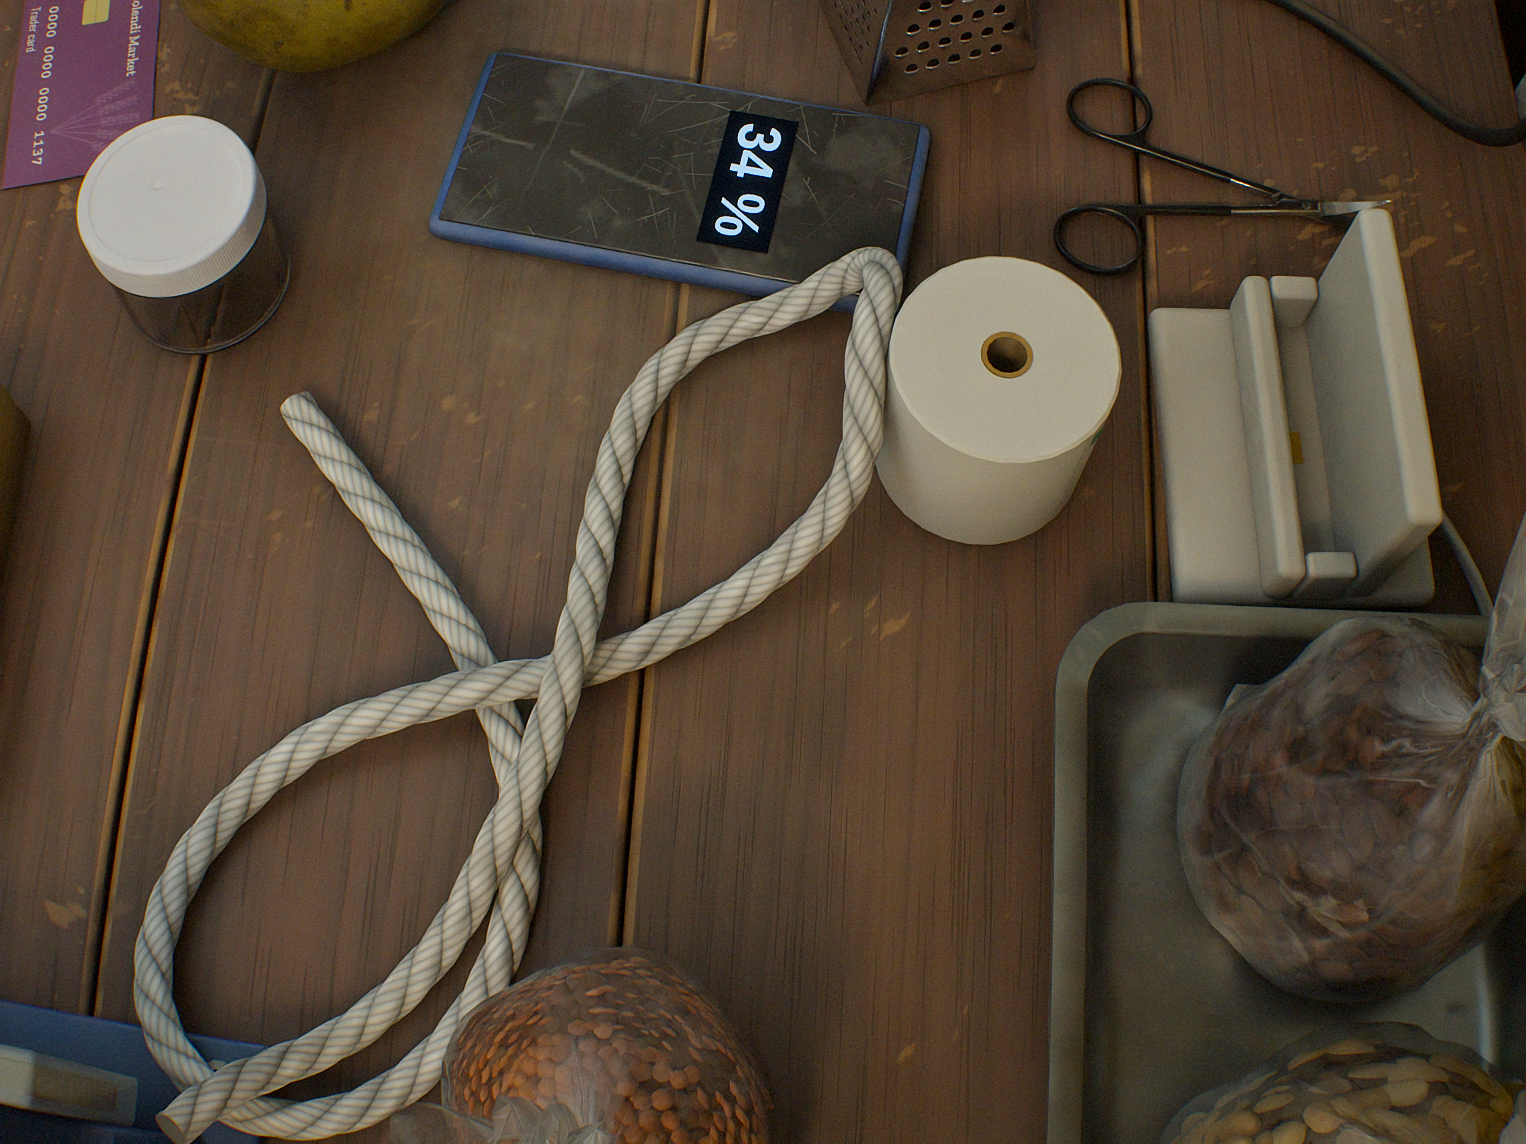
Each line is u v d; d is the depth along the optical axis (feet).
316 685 1.546
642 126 1.781
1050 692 1.567
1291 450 1.563
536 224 1.725
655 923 1.463
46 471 1.626
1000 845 1.503
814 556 1.618
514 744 1.491
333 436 1.617
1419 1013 1.427
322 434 1.614
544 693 1.464
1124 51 1.892
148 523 1.607
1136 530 1.640
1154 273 1.767
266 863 1.471
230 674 1.546
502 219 1.727
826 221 1.737
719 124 1.785
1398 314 1.475
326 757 1.484
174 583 1.583
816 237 1.729
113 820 1.482
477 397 1.679
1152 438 1.693
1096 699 1.515
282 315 1.712
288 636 1.565
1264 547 1.556
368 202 1.773
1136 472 1.666
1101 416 1.470
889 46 1.778
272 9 1.676
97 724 1.517
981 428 1.461
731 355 1.707
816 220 1.737
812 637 1.583
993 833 1.508
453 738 1.530
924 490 1.561
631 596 1.596
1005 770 1.534
